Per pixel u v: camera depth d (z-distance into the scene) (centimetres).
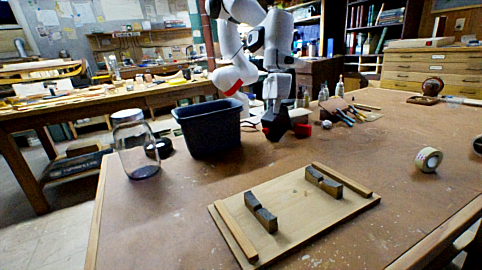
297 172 53.7
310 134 75.3
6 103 169.6
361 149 63.4
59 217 166.6
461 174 48.9
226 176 57.3
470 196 42.5
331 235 37.4
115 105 173.5
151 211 47.5
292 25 68.5
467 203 41.0
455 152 57.2
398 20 258.1
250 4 84.6
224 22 107.9
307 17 377.5
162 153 71.4
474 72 184.6
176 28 379.6
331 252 34.5
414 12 253.3
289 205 43.4
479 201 41.2
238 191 51.0
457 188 44.9
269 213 38.8
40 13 316.3
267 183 50.7
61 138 325.6
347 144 67.1
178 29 390.2
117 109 175.0
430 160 51.2
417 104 94.5
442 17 232.2
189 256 36.3
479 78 182.9
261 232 37.9
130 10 363.0
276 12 67.1
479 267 96.6
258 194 47.4
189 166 64.0
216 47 445.1
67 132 322.5
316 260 33.5
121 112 57.5
